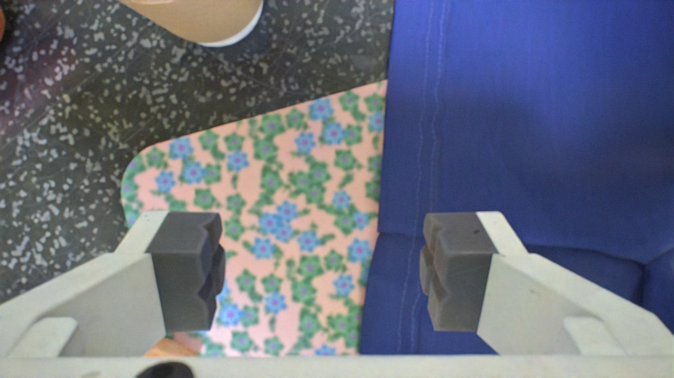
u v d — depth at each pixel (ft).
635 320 0.214
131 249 0.265
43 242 0.737
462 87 0.702
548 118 0.691
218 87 0.735
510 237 0.283
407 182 0.689
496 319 0.276
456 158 0.689
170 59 0.740
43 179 0.740
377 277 0.694
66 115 0.742
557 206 0.630
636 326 0.211
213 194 0.721
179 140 0.726
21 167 0.742
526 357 0.165
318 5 0.734
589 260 0.607
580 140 0.673
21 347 0.193
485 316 0.284
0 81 0.748
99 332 0.243
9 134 0.744
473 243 0.277
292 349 0.709
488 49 0.703
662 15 0.659
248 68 0.735
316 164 0.717
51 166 0.740
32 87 0.746
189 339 0.715
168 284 0.273
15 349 0.192
